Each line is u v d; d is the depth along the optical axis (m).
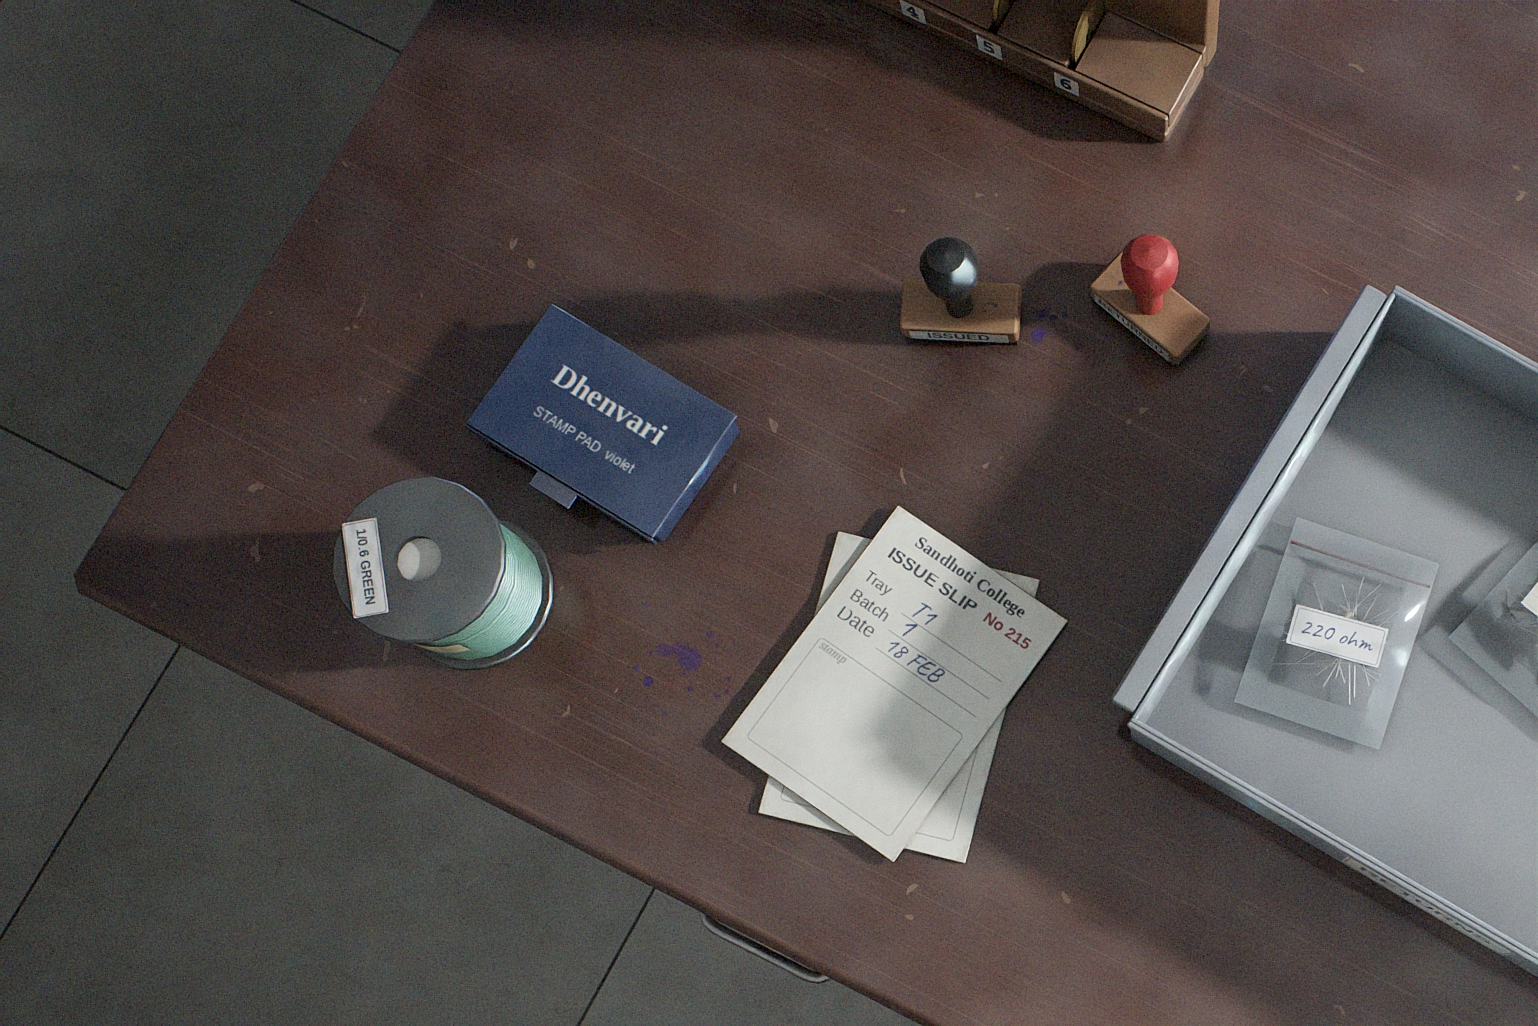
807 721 0.762
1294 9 0.823
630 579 0.777
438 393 0.790
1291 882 0.757
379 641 0.771
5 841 1.675
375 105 0.812
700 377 0.792
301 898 1.669
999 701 0.765
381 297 0.797
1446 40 0.821
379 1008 1.653
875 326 0.796
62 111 1.795
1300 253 0.803
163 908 1.666
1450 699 0.767
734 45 0.818
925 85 0.815
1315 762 0.762
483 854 1.677
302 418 0.787
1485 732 0.764
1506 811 0.759
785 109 0.813
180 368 1.752
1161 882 0.757
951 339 0.789
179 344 1.756
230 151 1.790
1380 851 0.756
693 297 0.798
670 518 0.769
